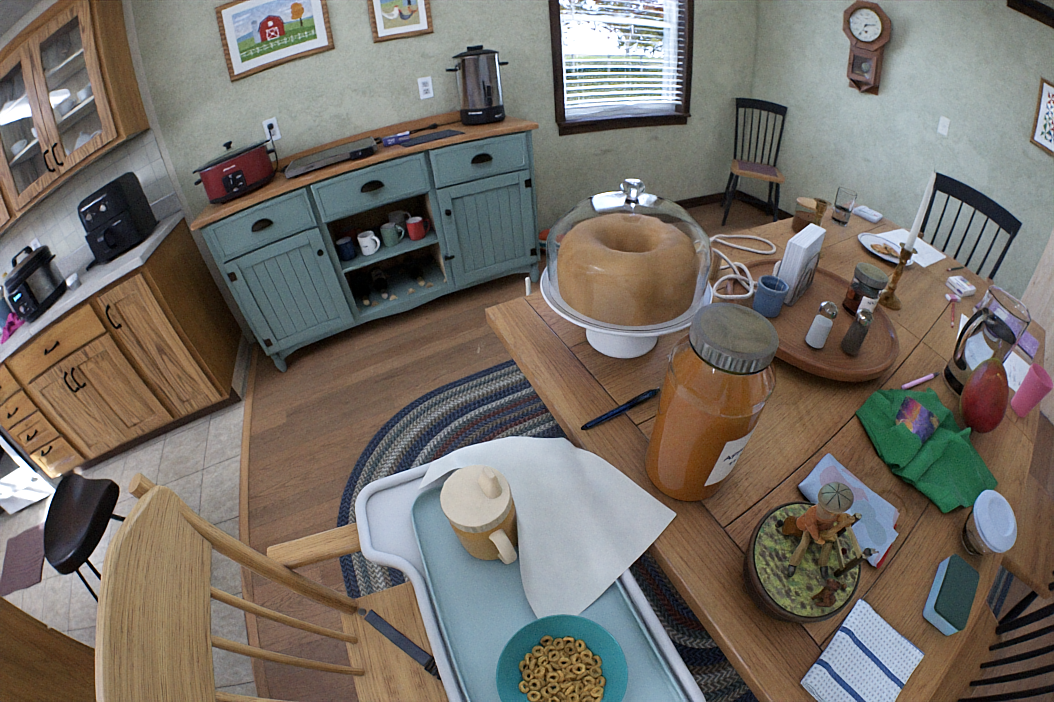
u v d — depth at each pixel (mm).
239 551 349
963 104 1111
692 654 855
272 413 1633
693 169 2794
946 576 275
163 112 1126
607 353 662
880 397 504
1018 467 358
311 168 1386
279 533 1190
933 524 355
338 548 444
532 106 2010
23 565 774
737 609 350
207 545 309
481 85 1576
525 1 1592
